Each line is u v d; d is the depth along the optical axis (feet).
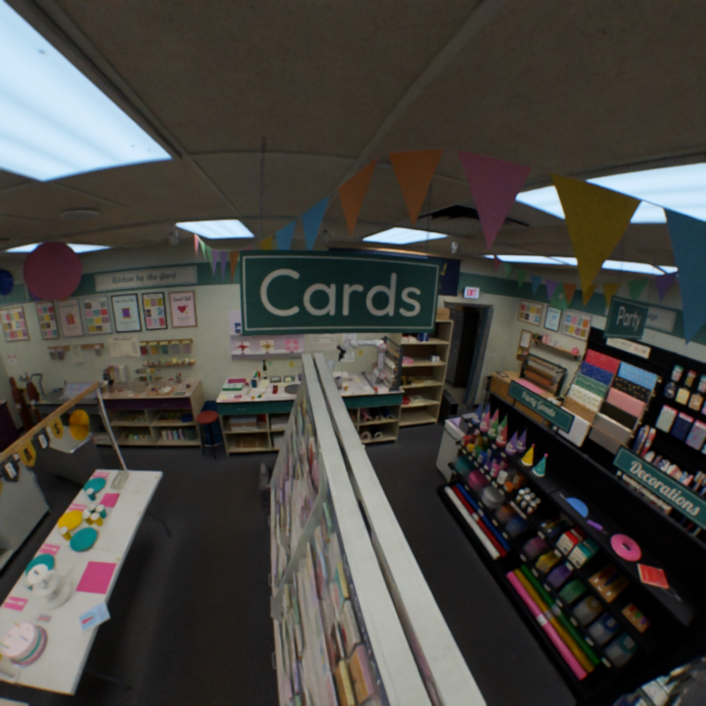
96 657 3.136
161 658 3.703
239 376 12.946
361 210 5.492
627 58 0.600
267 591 6.069
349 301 2.817
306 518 4.304
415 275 2.888
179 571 6.074
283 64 1.127
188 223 5.905
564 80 0.926
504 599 5.751
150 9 0.549
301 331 2.801
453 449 10.168
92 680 2.662
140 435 11.255
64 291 3.938
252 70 1.150
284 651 3.455
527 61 0.883
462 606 5.739
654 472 3.602
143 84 1.039
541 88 1.062
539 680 3.486
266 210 5.469
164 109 1.375
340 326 2.884
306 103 1.591
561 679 3.356
